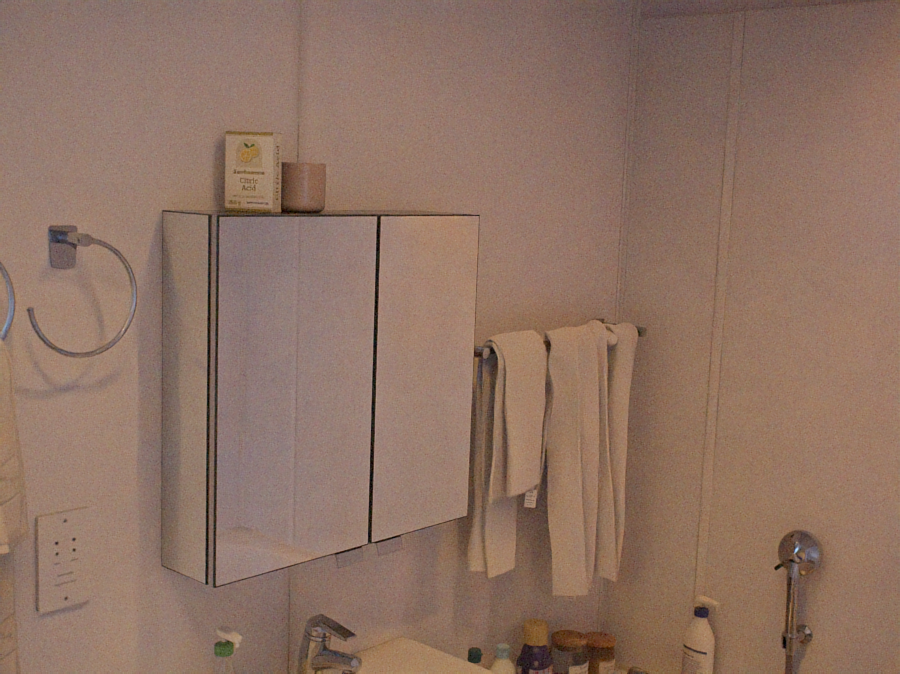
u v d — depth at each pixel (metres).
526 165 2.458
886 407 2.357
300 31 1.977
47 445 1.724
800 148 2.437
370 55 2.098
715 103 2.561
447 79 2.251
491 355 2.293
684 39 2.601
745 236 2.538
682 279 2.652
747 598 2.603
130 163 1.768
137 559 1.864
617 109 2.673
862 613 2.425
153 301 1.828
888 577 2.382
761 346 2.532
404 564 2.329
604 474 2.536
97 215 1.738
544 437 2.444
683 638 2.724
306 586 2.141
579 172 2.596
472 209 2.350
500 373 2.248
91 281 1.744
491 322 2.436
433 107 2.233
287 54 1.961
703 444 2.648
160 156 1.805
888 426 2.357
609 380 2.569
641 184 2.705
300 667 2.061
